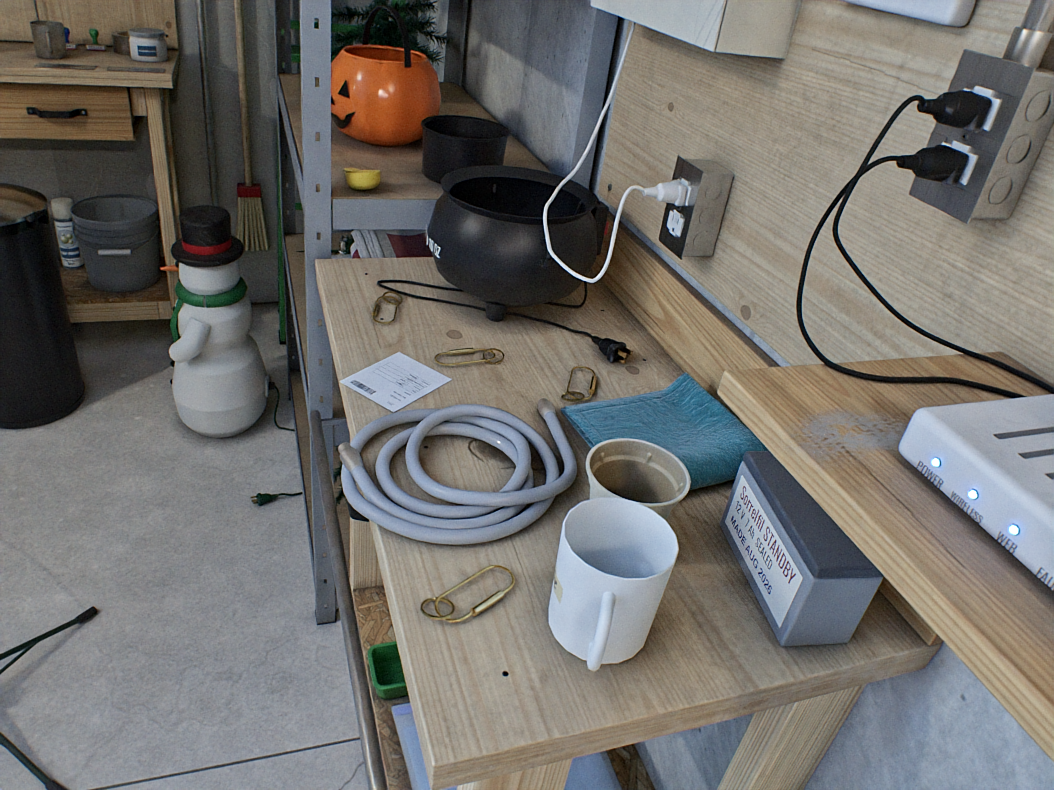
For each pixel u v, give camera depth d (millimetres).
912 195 585
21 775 1277
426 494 742
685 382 919
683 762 1112
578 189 1090
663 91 1011
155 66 2049
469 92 1934
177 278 2339
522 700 561
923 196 575
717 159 906
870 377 499
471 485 762
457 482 763
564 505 753
